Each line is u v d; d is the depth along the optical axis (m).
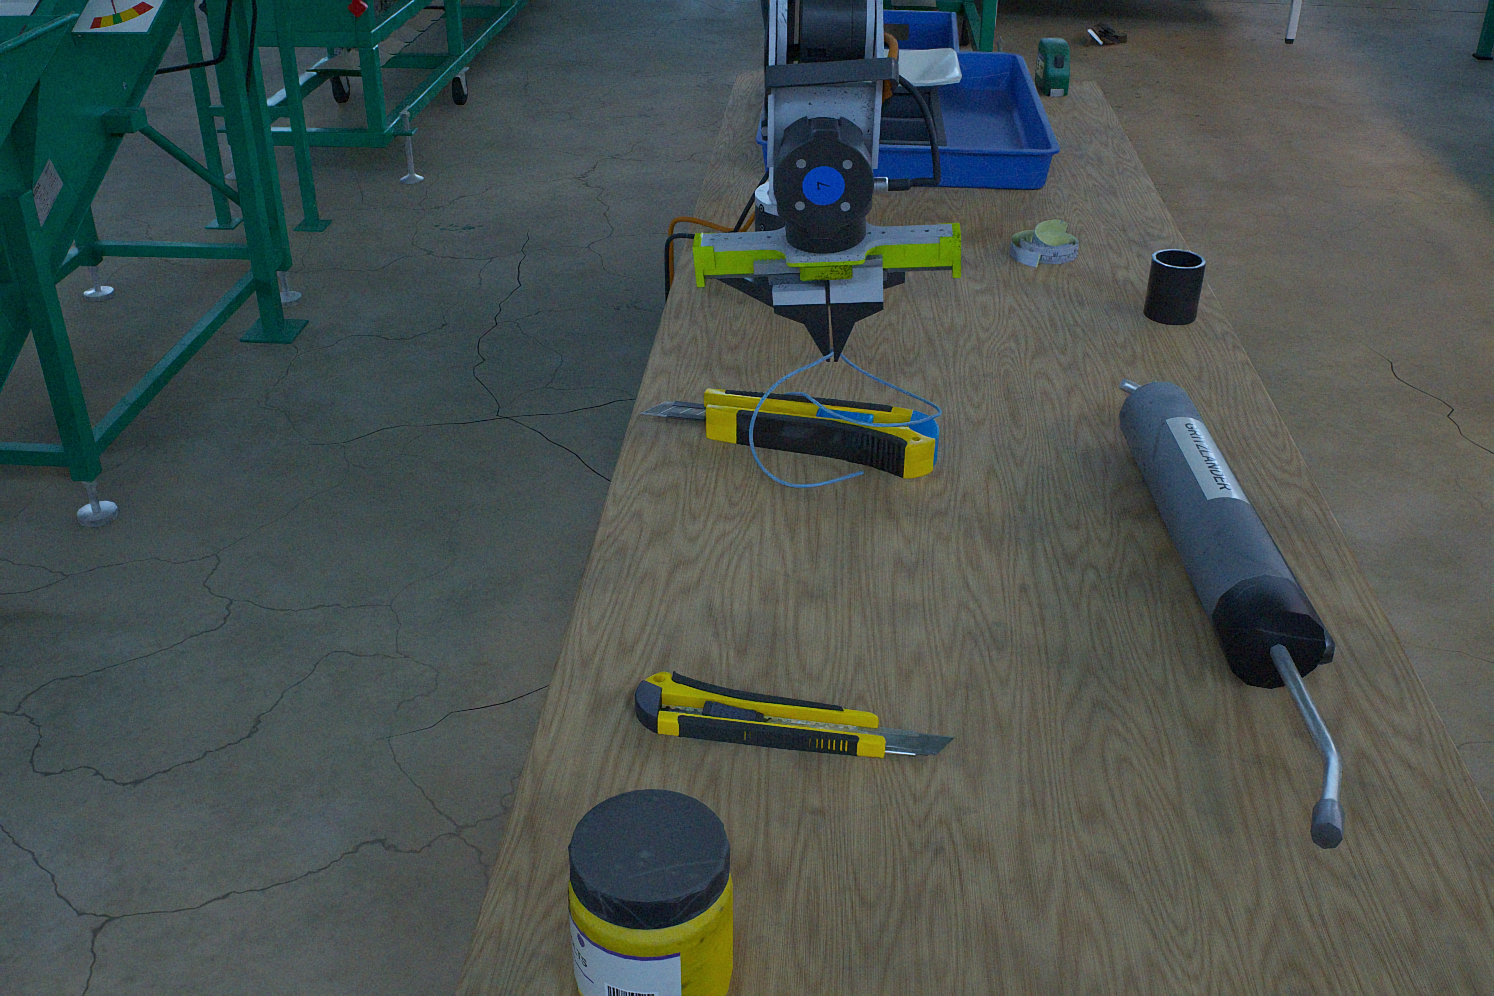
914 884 0.687
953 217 1.502
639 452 1.058
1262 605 0.798
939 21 2.989
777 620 0.875
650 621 0.874
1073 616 0.880
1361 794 0.741
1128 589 0.905
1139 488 1.015
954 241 0.964
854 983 0.635
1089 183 1.603
